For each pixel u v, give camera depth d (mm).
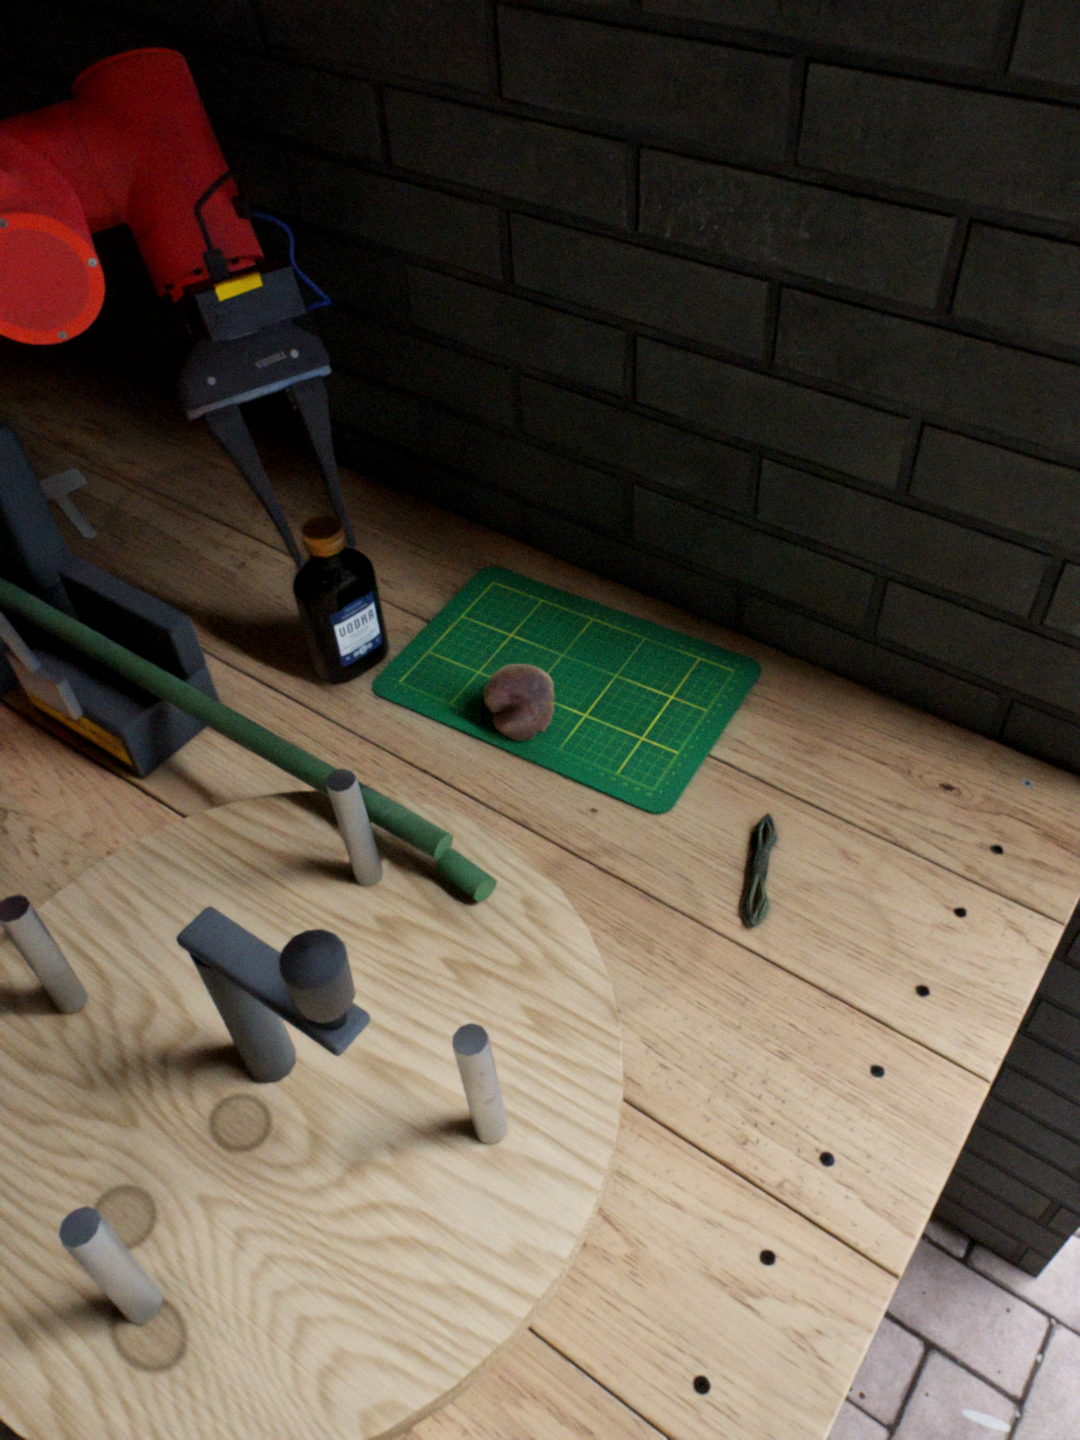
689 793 838
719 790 839
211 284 729
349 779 662
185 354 1189
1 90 1093
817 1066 691
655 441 882
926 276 677
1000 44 582
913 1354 1300
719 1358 586
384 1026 664
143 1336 557
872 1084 682
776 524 863
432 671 930
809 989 726
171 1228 591
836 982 729
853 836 807
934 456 748
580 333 859
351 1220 591
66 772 875
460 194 844
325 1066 649
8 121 756
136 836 830
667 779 843
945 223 652
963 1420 1255
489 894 720
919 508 780
